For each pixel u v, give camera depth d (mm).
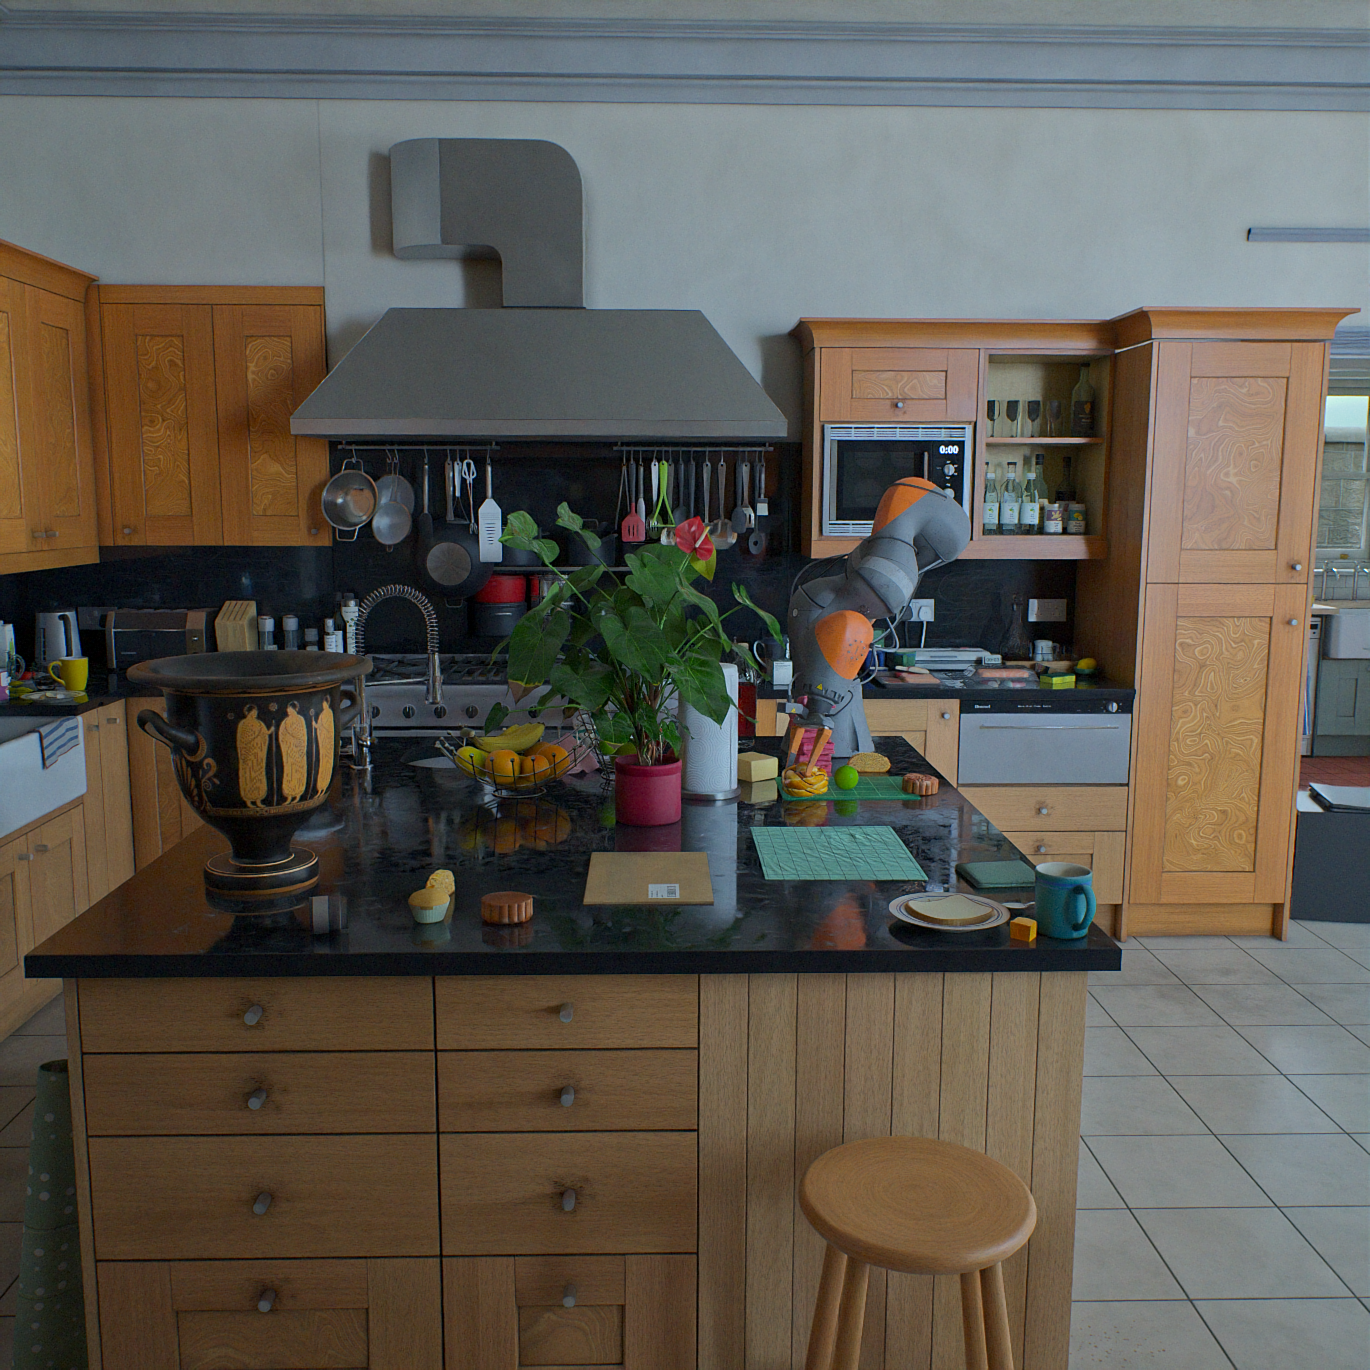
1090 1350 2433
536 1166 1983
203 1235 1984
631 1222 2001
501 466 5362
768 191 4907
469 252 4780
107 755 4347
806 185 4908
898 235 4944
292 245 4888
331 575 5051
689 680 2462
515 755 2805
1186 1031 3882
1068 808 4576
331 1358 2028
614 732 2460
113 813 4395
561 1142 1979
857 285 4966
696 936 1965
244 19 4564
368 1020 1942
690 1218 2003
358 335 4942
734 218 4918
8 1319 2512
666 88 4831
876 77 4830
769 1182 1998
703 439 4872
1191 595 4479
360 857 2385
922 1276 2028
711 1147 1987
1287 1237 2806
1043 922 1969
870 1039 1968
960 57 4806
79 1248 2169
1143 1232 2825
